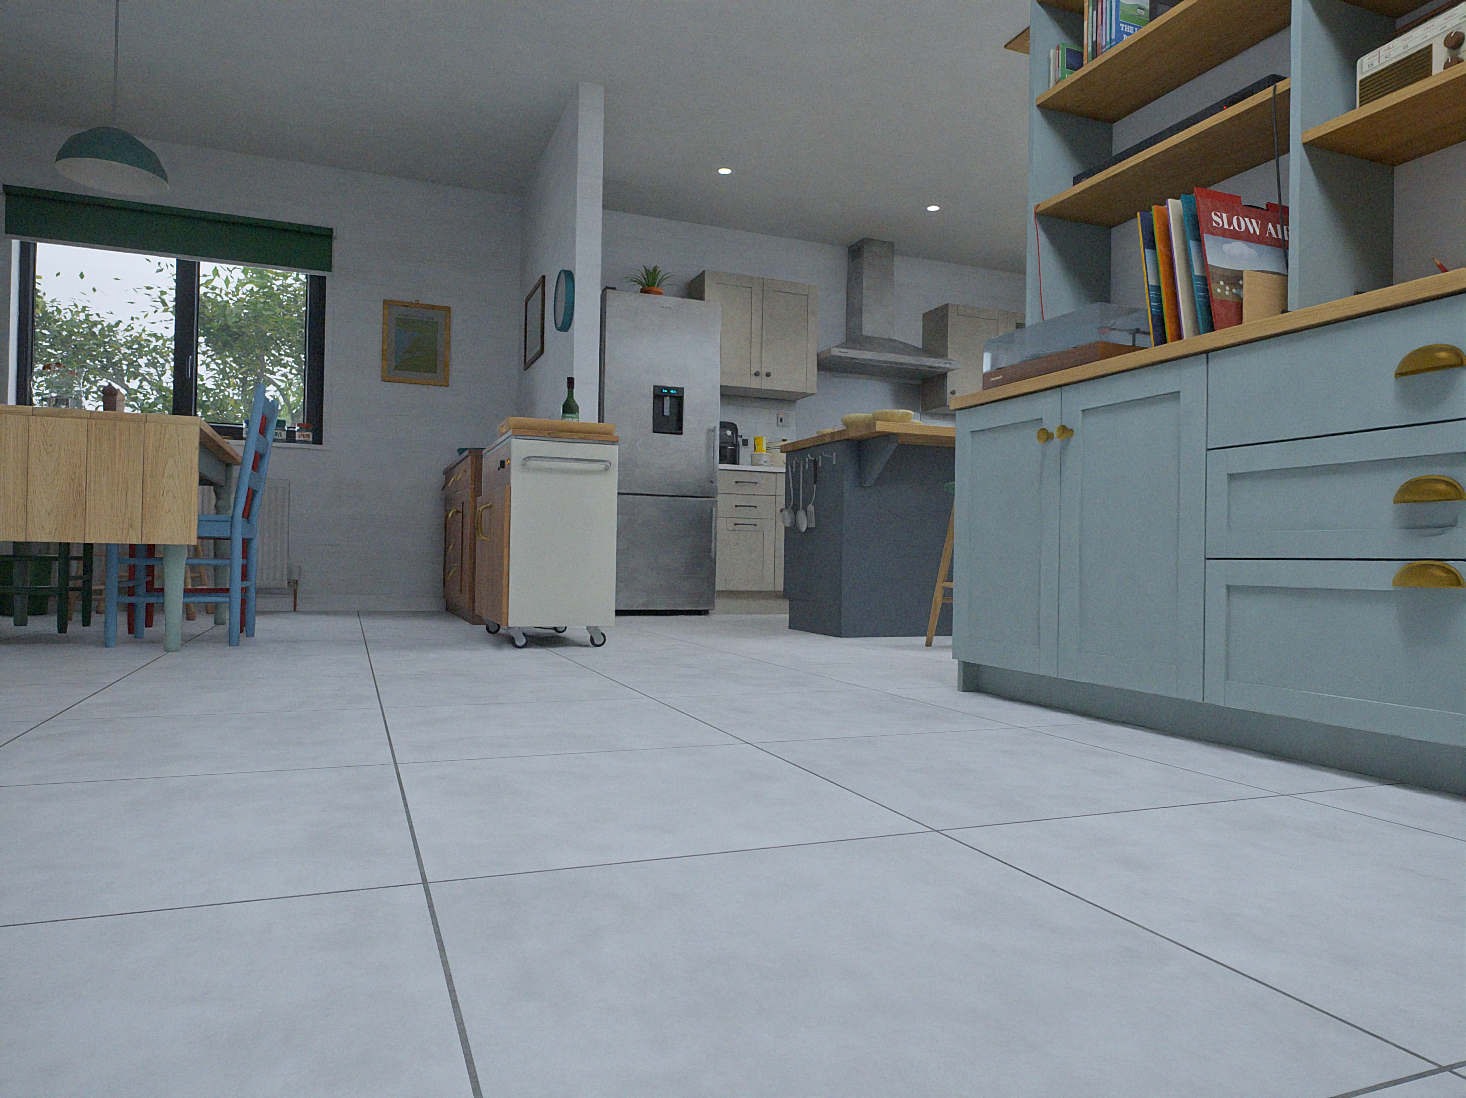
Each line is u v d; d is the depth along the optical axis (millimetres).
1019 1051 659
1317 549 1589
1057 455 2173
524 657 3195
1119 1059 651
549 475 3500
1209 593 1785
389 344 5751
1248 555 1710
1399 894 995
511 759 1580
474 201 5945
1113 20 2389
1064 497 2149
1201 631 1800
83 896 922
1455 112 1739
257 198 5498
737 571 5945
